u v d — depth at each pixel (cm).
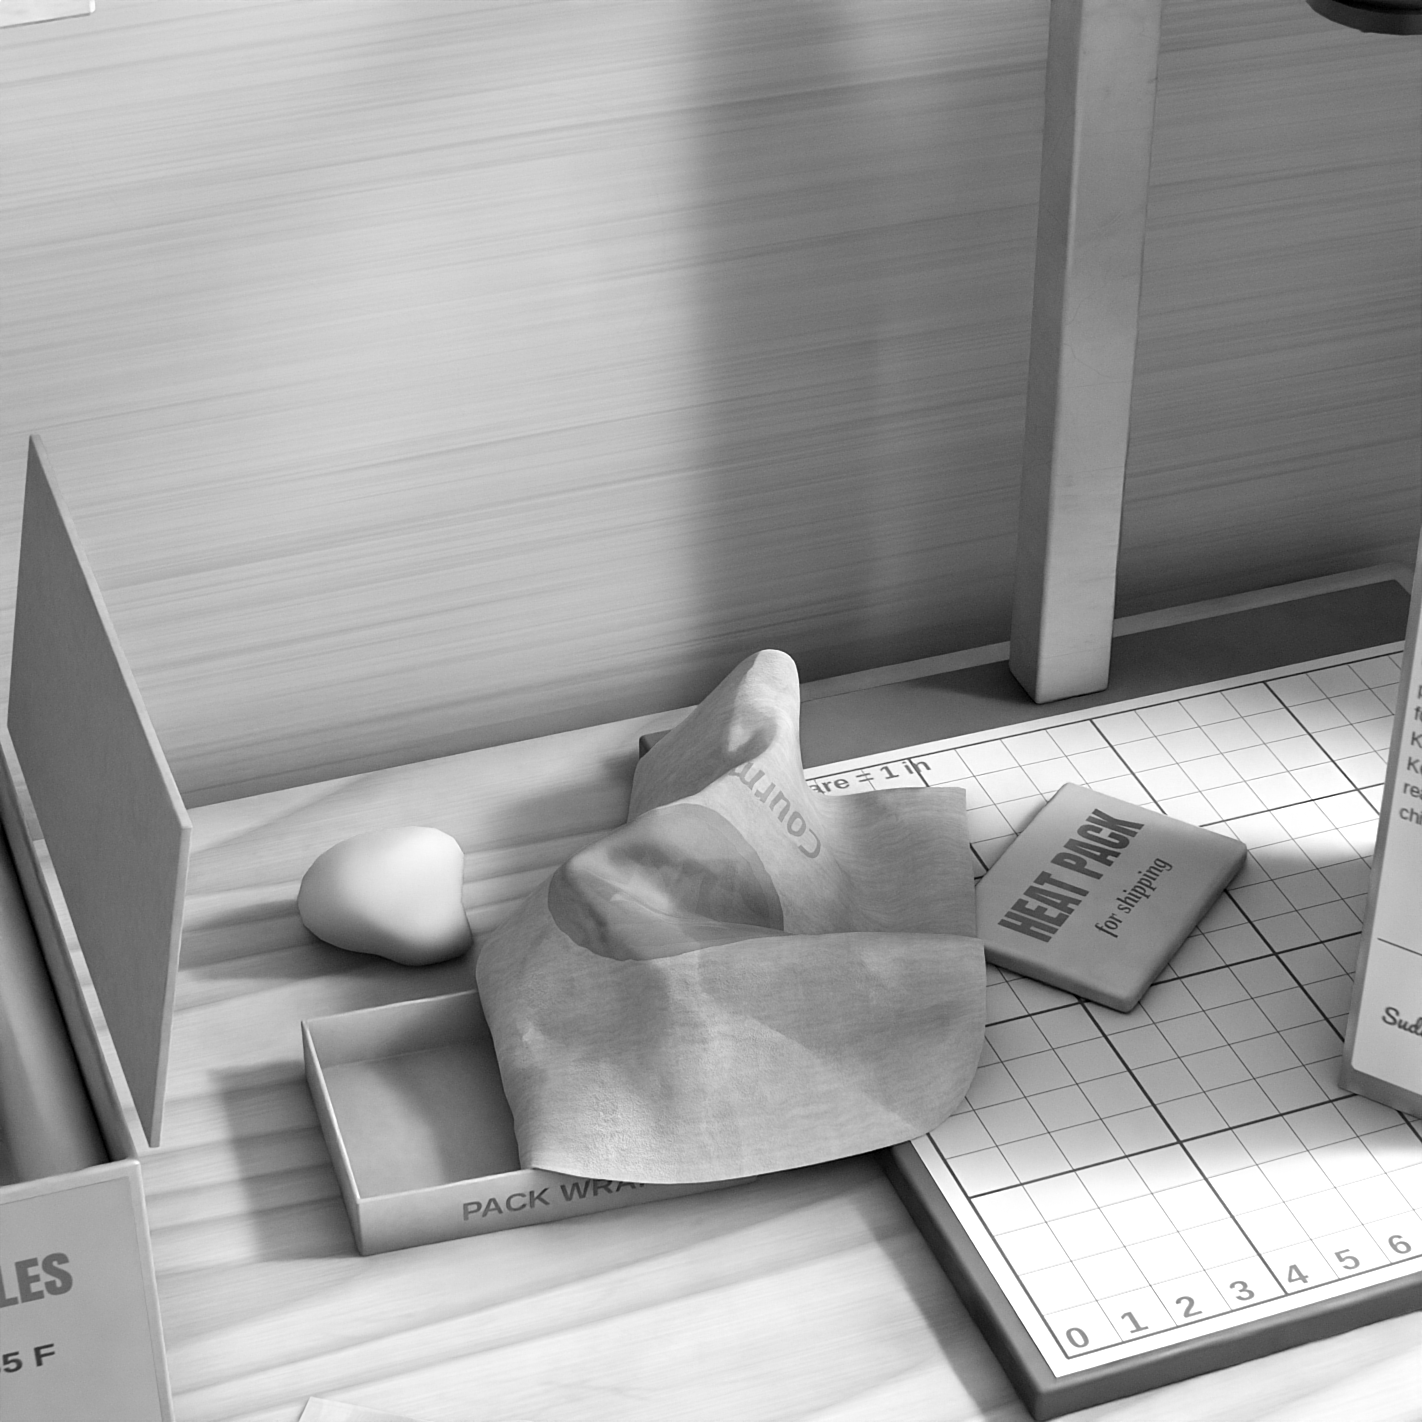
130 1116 141.0
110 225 143.9
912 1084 137.9
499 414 156.2
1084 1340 128.2
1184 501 173.9
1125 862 151.3
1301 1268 131.5
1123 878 150.3
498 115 147.8
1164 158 161.8
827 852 148.0
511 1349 130.1
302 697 160.8
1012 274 162.3
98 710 113.4
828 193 156.1
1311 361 171.9
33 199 141.9
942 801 155.0
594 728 164.9
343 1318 131.3
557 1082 137.1
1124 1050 142.4
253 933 151.4
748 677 152.3
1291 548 178.3
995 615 173.4
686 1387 128.5
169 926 105.1
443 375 154.0
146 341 147.6
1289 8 159.7
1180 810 156.7
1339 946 148.3
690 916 144.7
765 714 149.7
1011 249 161.5
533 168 149.9
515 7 145.3
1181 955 147.8
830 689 167.9
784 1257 134.5
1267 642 168.5
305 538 156.1
